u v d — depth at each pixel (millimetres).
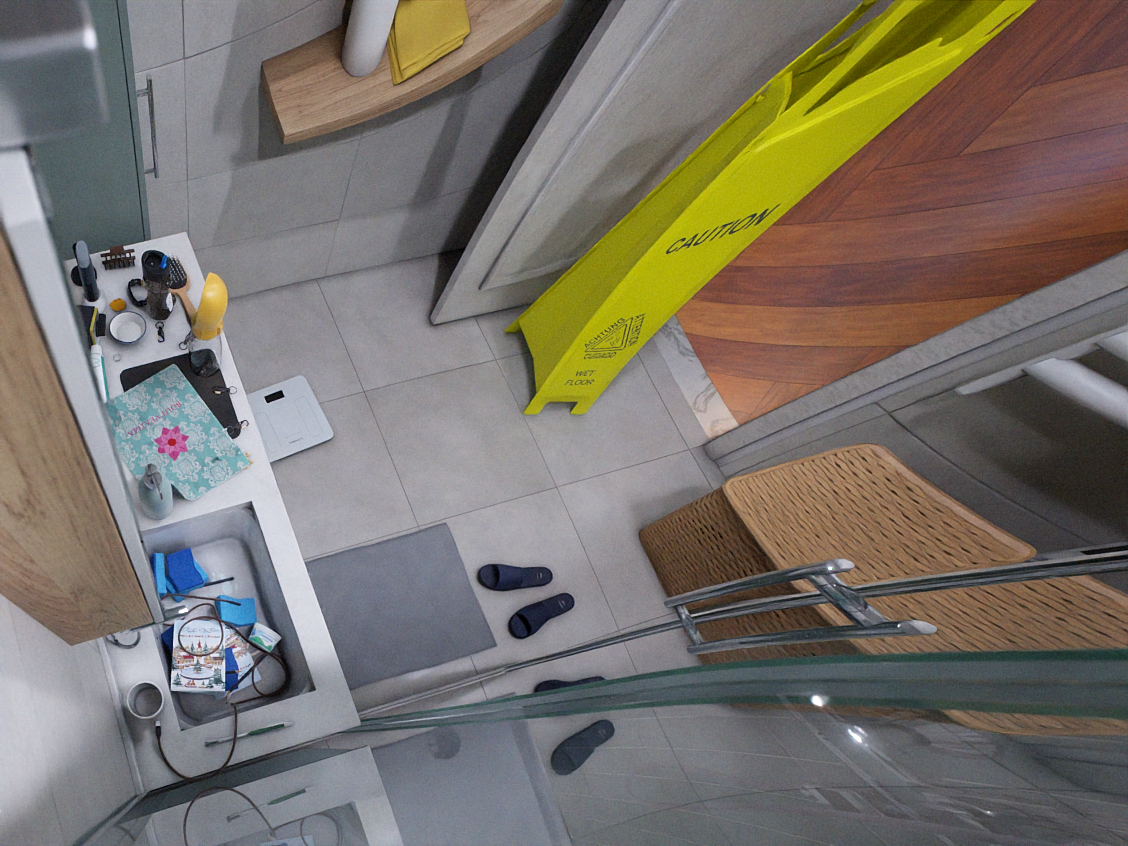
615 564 2186
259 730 1194
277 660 1394
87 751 776
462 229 2389
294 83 1580
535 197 1862
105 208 1400
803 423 2077
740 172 1612
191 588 1387
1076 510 1867
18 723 509
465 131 1987
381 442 2289
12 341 261
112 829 682
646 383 2356
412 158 1997
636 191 2038
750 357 2369
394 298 2436
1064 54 2512
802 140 1604
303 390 2304
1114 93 2476
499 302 2353
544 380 2179
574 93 1633
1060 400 1842
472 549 2196
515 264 2136
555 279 2311
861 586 1032
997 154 2467
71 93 199
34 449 349
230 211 1995
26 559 507
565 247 2140
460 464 2270
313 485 2250
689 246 1728
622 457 2284
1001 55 2528
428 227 2324
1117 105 2468
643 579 2173
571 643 2119
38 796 506
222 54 1553
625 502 2241
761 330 2390
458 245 2475
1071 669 375
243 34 1540
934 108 2514
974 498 1924
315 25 1586
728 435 2213
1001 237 2410
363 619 2132
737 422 2312
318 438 2259
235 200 1955
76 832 600
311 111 1563
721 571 1931
